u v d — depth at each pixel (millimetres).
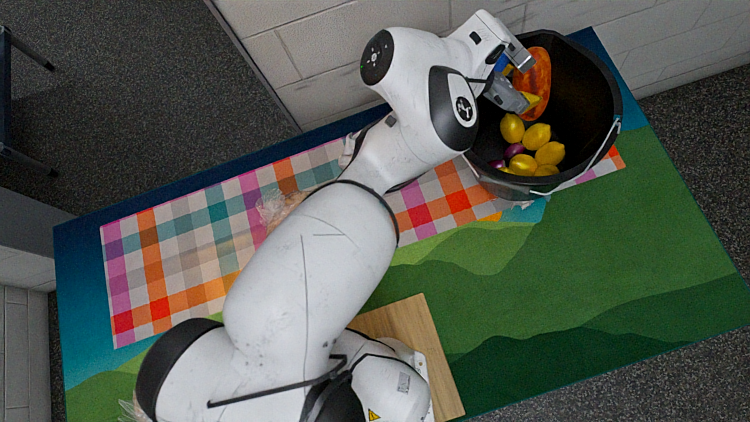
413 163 617
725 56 1807
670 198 1091
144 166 2223
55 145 2345
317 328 379
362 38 1165
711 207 1765
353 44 1176
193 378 399
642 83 1824
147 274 1240
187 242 1252
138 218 1298
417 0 1099
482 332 1066
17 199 1706
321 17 1066
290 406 379
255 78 2278
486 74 658
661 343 1002
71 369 1194
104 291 1247
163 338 426
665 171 1112
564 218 1115
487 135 1193
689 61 1763
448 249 1136
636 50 1583
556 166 1139
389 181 650
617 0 1306
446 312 1092
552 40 977
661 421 1580
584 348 1023
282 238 406
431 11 1145
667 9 1412
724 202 1763
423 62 579
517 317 1064
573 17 1322
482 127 1189
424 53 582
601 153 875
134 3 2559
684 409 1580
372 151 639
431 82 574
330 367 619
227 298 387
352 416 394
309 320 374
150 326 1195
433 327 1068
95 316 1229
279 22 1046
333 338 405
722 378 1591
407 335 1072
